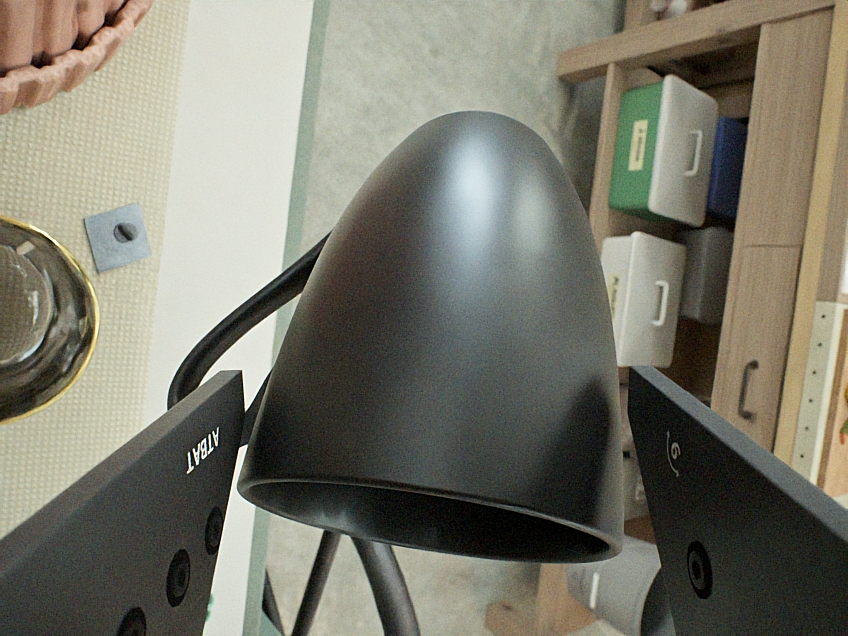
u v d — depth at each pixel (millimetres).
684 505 94
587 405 112
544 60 1719
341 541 1463
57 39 235
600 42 1633
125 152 319
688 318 1815
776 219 1246
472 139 143
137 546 78
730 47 1927
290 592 1390
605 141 1612
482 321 110
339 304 119
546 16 1705
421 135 152
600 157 1612
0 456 298
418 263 117
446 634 1721
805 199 1204
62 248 225
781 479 70
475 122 151
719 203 1780
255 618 424
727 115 1923
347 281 122
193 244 347
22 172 292
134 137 321
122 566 74
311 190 1317
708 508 86
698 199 1646
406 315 111
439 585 1683
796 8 1234
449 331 108
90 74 305
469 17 1535
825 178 1145
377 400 103
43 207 299
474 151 139
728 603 80
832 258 1127
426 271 116
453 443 98
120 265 322
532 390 106
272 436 111
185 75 334
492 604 1816
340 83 1332
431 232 122
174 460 90
